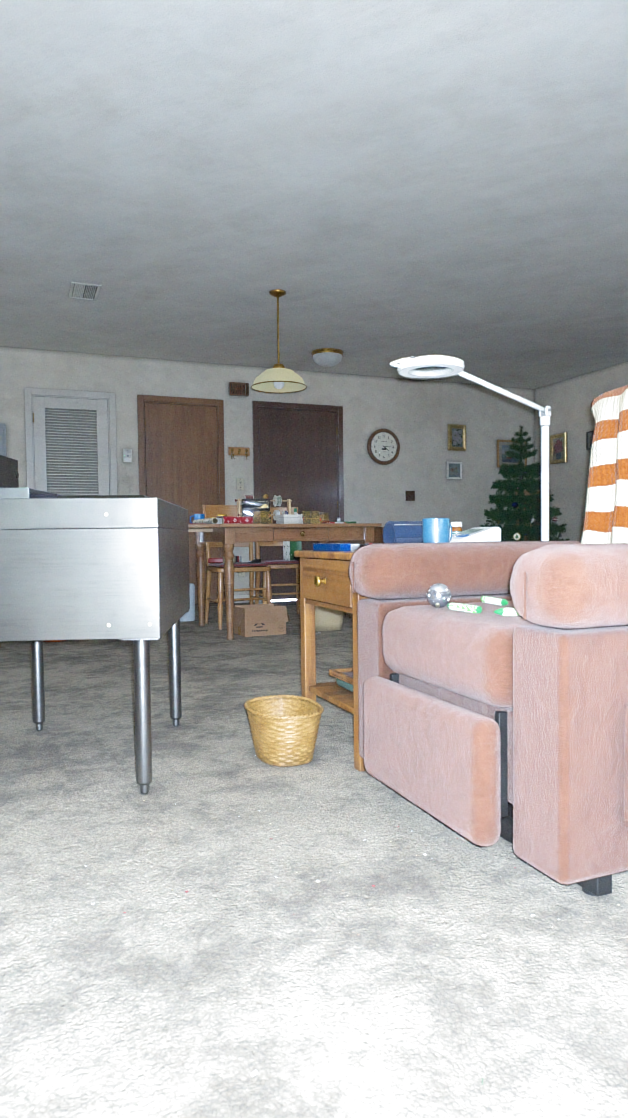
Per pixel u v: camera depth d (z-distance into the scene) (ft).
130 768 6.914
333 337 21.237
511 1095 2.818
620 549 4.048
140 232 13.833
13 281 16.354
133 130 10.389
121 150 10.918
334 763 6.986
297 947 3.856
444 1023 3.240
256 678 11.309
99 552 6.001
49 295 17.314
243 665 12.483
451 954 3.769
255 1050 3.082
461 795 4.491
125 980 3.580
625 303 18.437
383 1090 2.851
